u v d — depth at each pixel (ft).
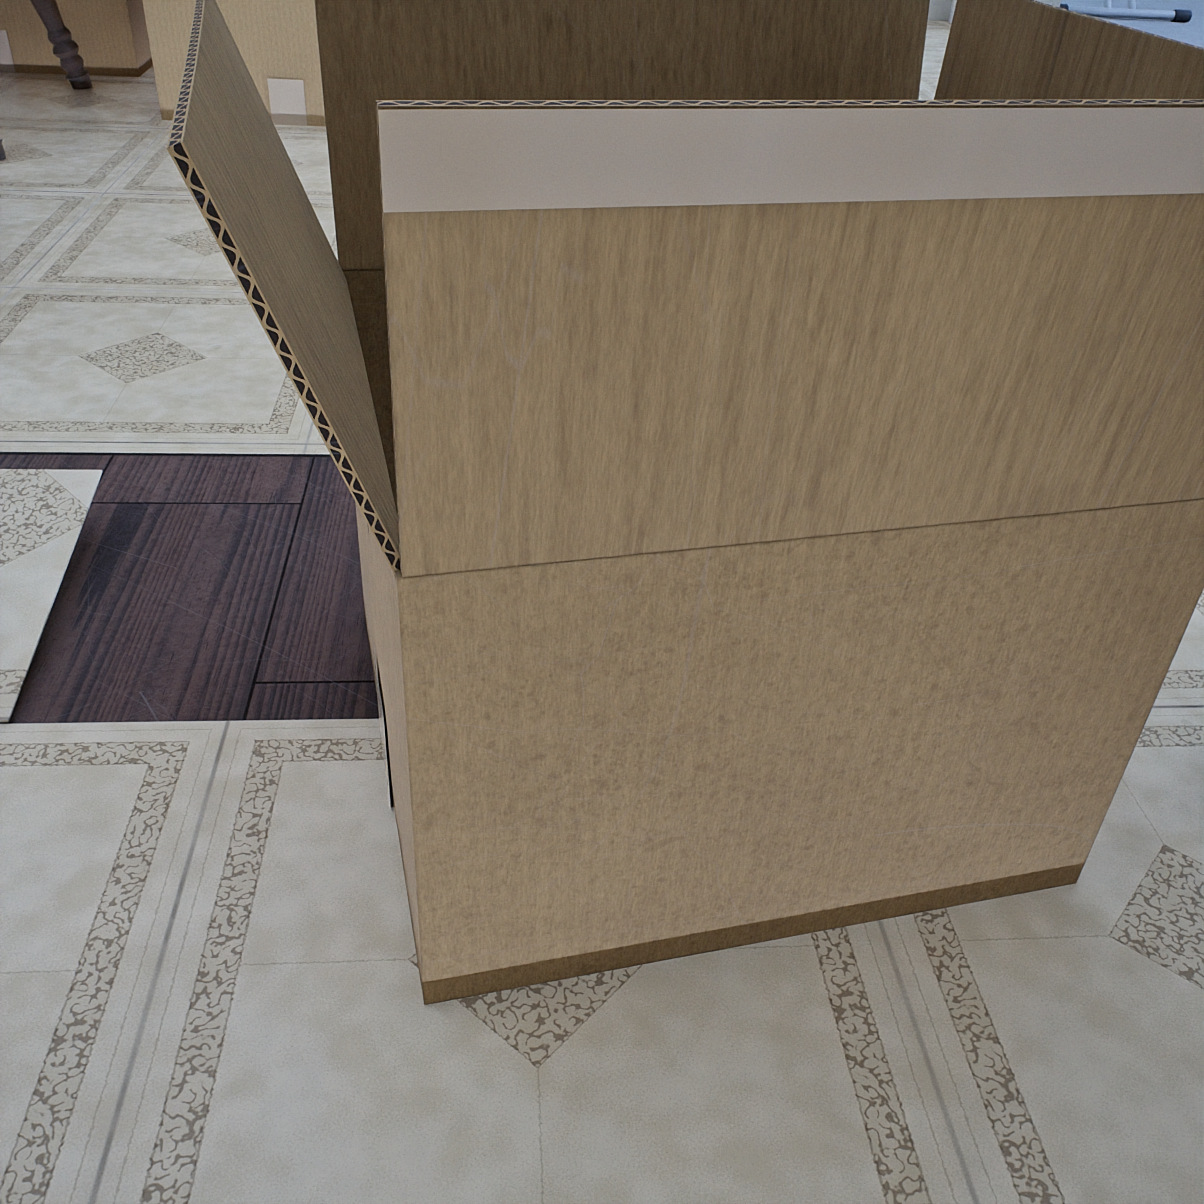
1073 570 1.334
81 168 4.508
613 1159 1.336
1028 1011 1.533
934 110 0.927
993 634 1.361
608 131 0.872
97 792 1.771
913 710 1.402
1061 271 1.064
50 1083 1.377
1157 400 1.202
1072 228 1.037
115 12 5.723
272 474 2.621
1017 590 1.329
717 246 0.960
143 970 1.513
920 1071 1.451
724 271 0.976
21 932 1.552
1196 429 1.246
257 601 2.214
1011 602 1.338
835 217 0.970
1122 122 0.977
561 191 0.893
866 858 1.553
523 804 1.323
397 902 1.627
